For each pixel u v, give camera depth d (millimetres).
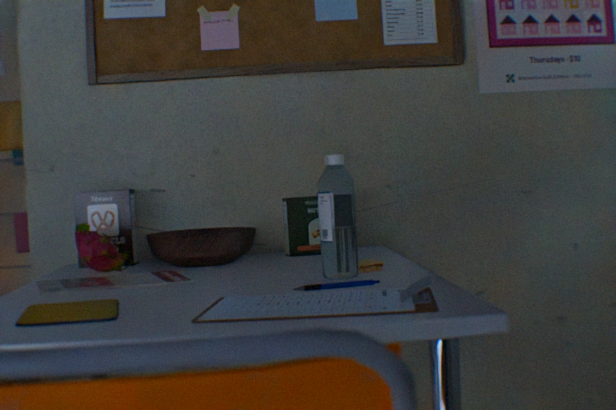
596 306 2267
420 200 2242
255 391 674
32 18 2191
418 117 2239
